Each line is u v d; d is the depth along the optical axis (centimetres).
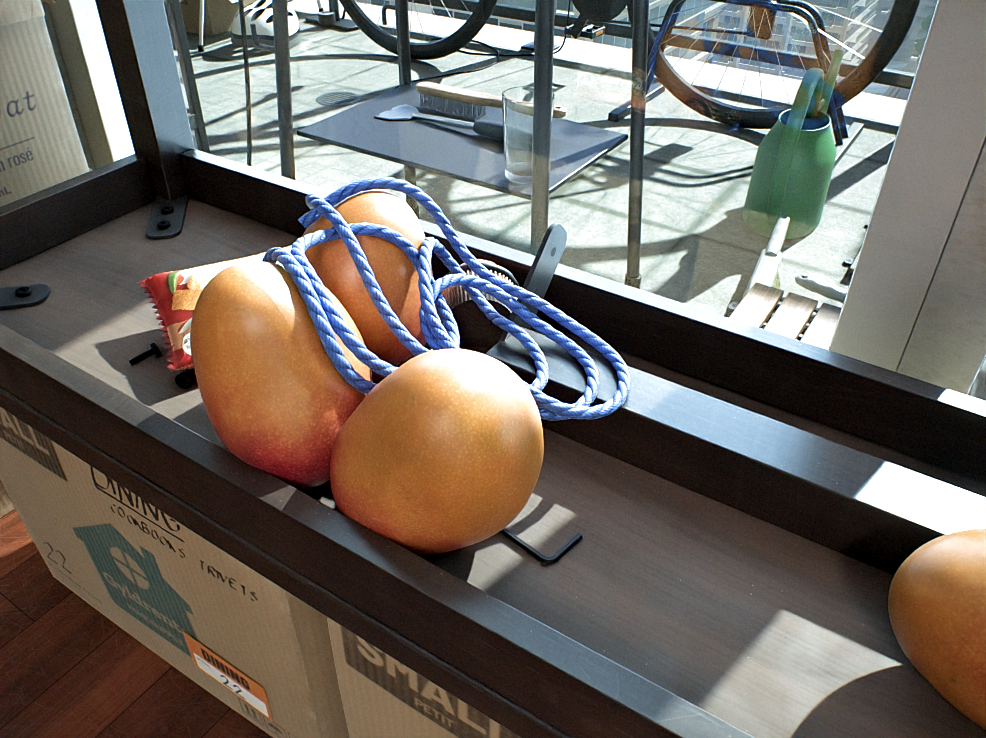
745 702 39.9
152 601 71.0
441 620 39.6
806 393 56.6
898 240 58.8
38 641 81.4
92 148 114.5
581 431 54.6
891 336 62.9
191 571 61.2
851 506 45.4
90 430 53.7
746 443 48.8
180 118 82.2
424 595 39.3
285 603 55.2
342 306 48.4
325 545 42.5
